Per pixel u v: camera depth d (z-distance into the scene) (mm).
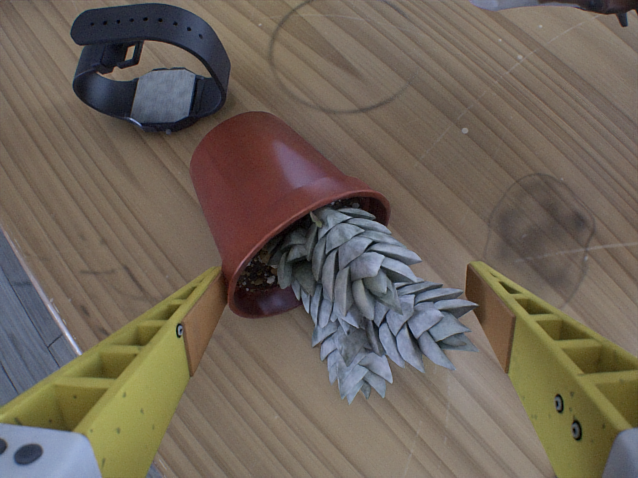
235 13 228
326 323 150
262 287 173
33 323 1143
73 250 198
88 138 214
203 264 192
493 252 184
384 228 132
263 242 128
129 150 210
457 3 220
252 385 177
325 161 155
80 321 189
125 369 84
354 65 214
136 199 203
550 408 83
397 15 220
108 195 205
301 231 140
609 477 60
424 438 167
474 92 205
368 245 127
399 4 222
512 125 199
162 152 208
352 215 137
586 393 70
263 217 132
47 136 217
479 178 194
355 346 141
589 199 187
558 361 81
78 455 62
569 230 184
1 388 1100
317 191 133
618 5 94
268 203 137
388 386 173
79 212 203
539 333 92
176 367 104
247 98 213
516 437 164
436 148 199
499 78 207
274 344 181
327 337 153
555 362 82
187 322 110
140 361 87
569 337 96
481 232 187
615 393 73
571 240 183
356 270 118
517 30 214
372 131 203
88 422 68
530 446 163
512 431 165
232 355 181
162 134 211
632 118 196
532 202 189
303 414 173
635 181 188
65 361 1109
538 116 200
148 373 89
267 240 129
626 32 210
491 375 171
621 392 73
